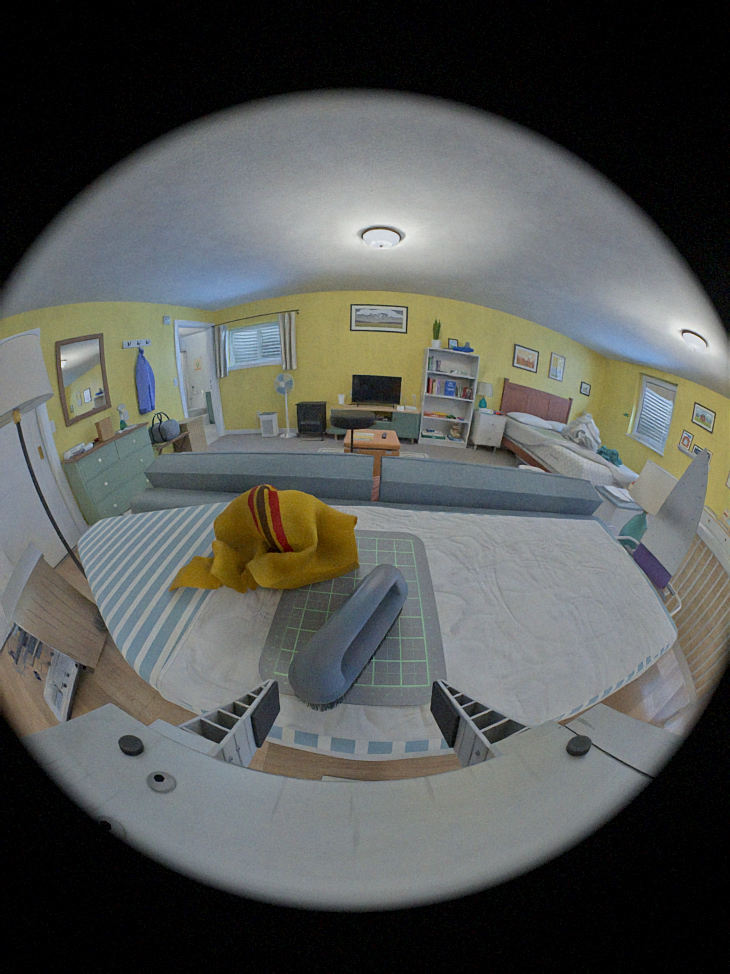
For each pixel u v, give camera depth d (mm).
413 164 322
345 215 882
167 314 1979
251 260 1445
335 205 757
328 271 1974
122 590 221
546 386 3018
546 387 3027
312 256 1556
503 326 2671
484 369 3109
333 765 537
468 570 288
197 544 319
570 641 173
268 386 3608
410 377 3357
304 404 3413
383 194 624
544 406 3168
